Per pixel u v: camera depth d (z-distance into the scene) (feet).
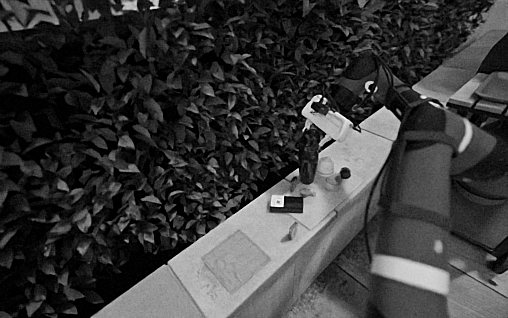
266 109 3.596
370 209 4.634
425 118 1.572
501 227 4.314
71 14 1.932
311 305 3.927
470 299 3.876
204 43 2.447
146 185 2.925
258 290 2.433
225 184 3.675
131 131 2.897
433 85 5.354
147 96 2.552
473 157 1.600
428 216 1.326
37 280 2.962
